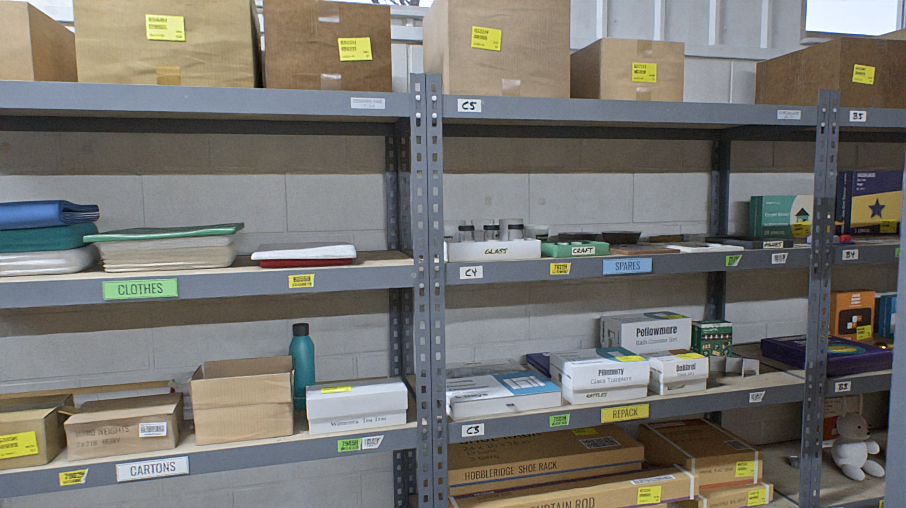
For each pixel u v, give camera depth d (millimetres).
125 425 1370
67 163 1670
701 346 2057
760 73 2113
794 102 1966
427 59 1761
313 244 1677
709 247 1738
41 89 1228
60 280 1271
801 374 1906
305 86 1398
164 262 1426
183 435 1478
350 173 1872
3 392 1684
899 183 2277
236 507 1881
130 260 1398
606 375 1669
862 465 2102
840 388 1852
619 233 1940
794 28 2250
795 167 2308
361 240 1902
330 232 1878
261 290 1379
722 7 2162
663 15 2088
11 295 1250
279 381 1439
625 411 1659
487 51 1496
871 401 2519
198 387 1395
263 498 1900
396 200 1895
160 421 1388
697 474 1876
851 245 1856
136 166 1715
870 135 2350
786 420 2412
